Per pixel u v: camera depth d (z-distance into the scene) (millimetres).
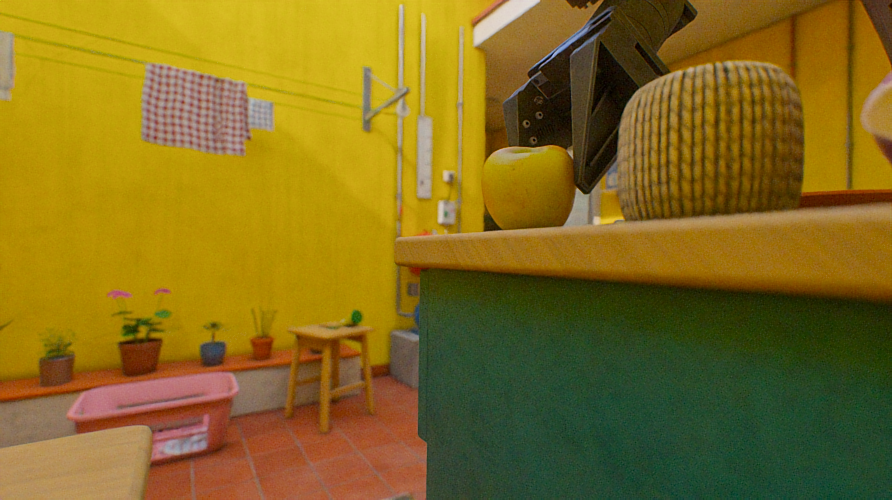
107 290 2186
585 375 203
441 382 313
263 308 2565
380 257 2963
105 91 2194
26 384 1937
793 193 181
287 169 2646
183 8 2375
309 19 2730
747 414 146
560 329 217
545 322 225
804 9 2903
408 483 1585
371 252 2929
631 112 210
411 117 3103
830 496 128
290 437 1968
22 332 2027
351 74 2870
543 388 226
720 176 178
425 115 3165
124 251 2223
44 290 2066
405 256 334
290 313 2646
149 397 1957
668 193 190
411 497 1488
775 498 139
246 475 1637
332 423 2135
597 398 197
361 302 2887
